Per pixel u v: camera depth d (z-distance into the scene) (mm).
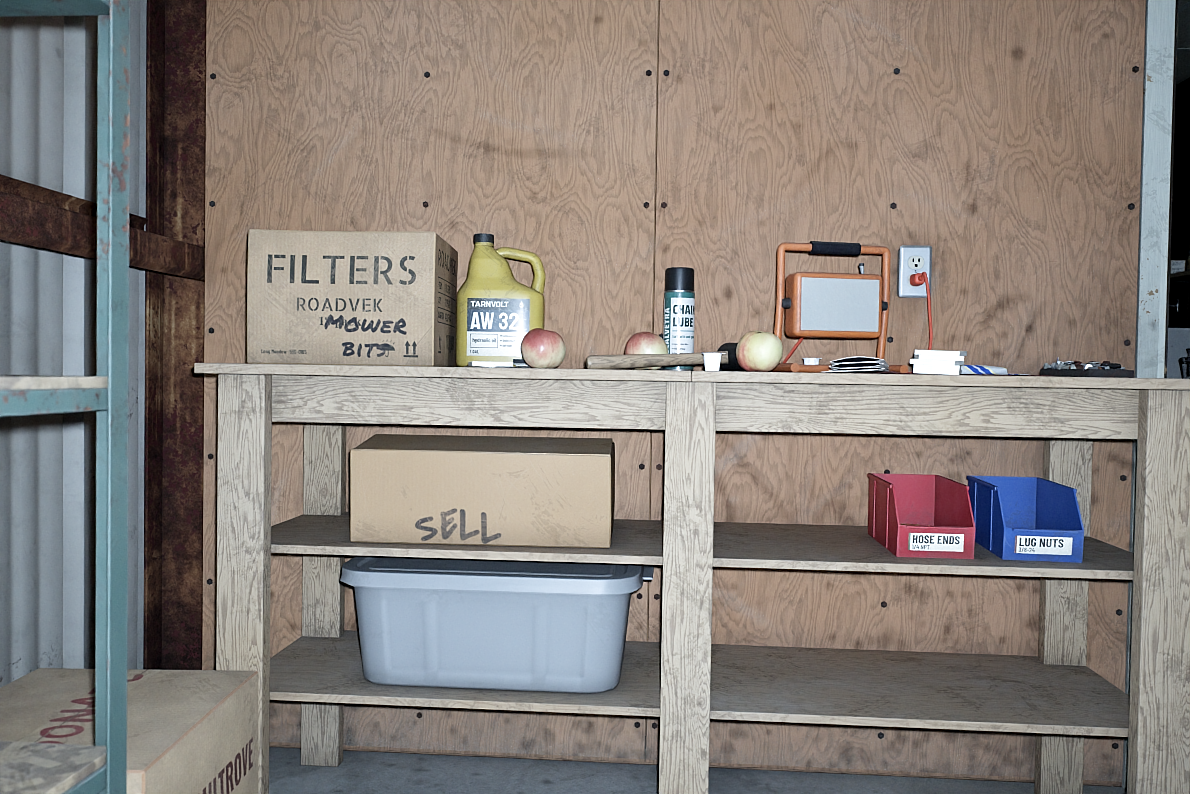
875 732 2226
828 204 2207
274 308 1874
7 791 941
